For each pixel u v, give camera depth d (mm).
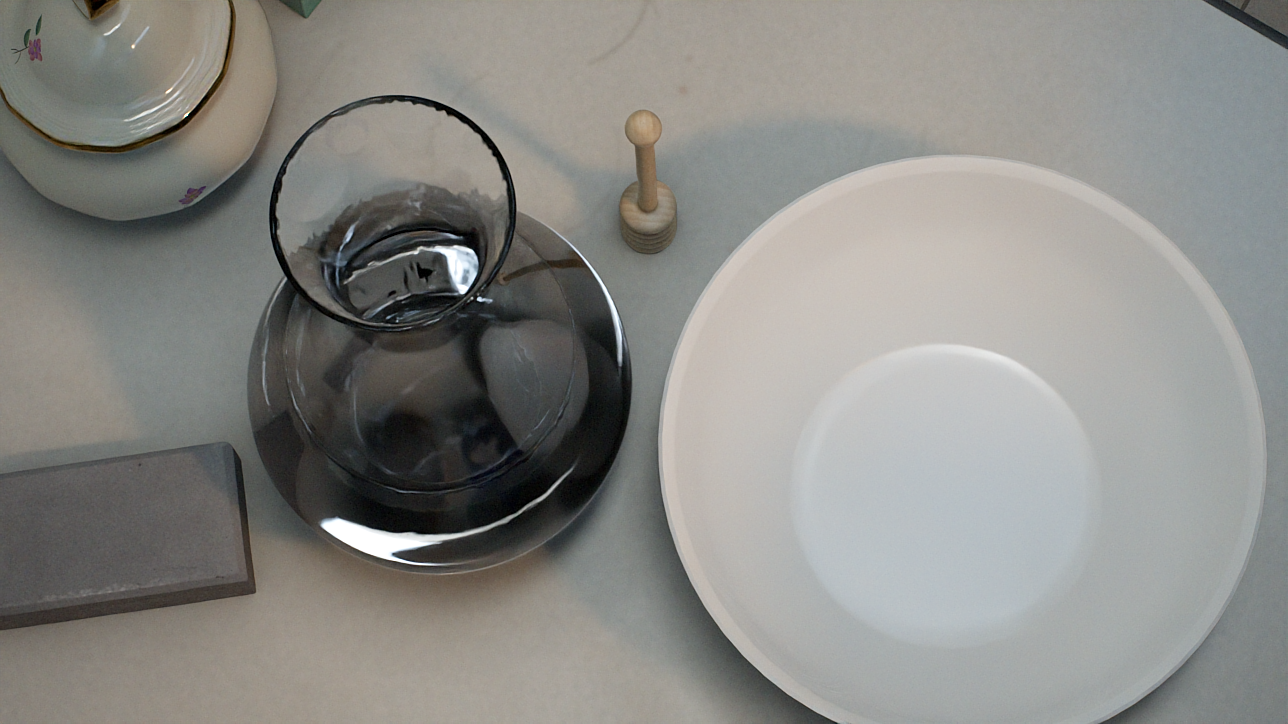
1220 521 995
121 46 999
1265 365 1074
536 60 1106
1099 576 1034
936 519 1047
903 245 1040
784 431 1049
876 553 1044
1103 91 1102
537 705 1041
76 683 1044
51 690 1043
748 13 1111
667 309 1080
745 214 1090
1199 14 1111
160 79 1009
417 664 1045
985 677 1016
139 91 1008
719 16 1110
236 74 1041
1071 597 1037
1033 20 1110
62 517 1034
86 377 1073
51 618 1041
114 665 1045
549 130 1098
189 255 1086
